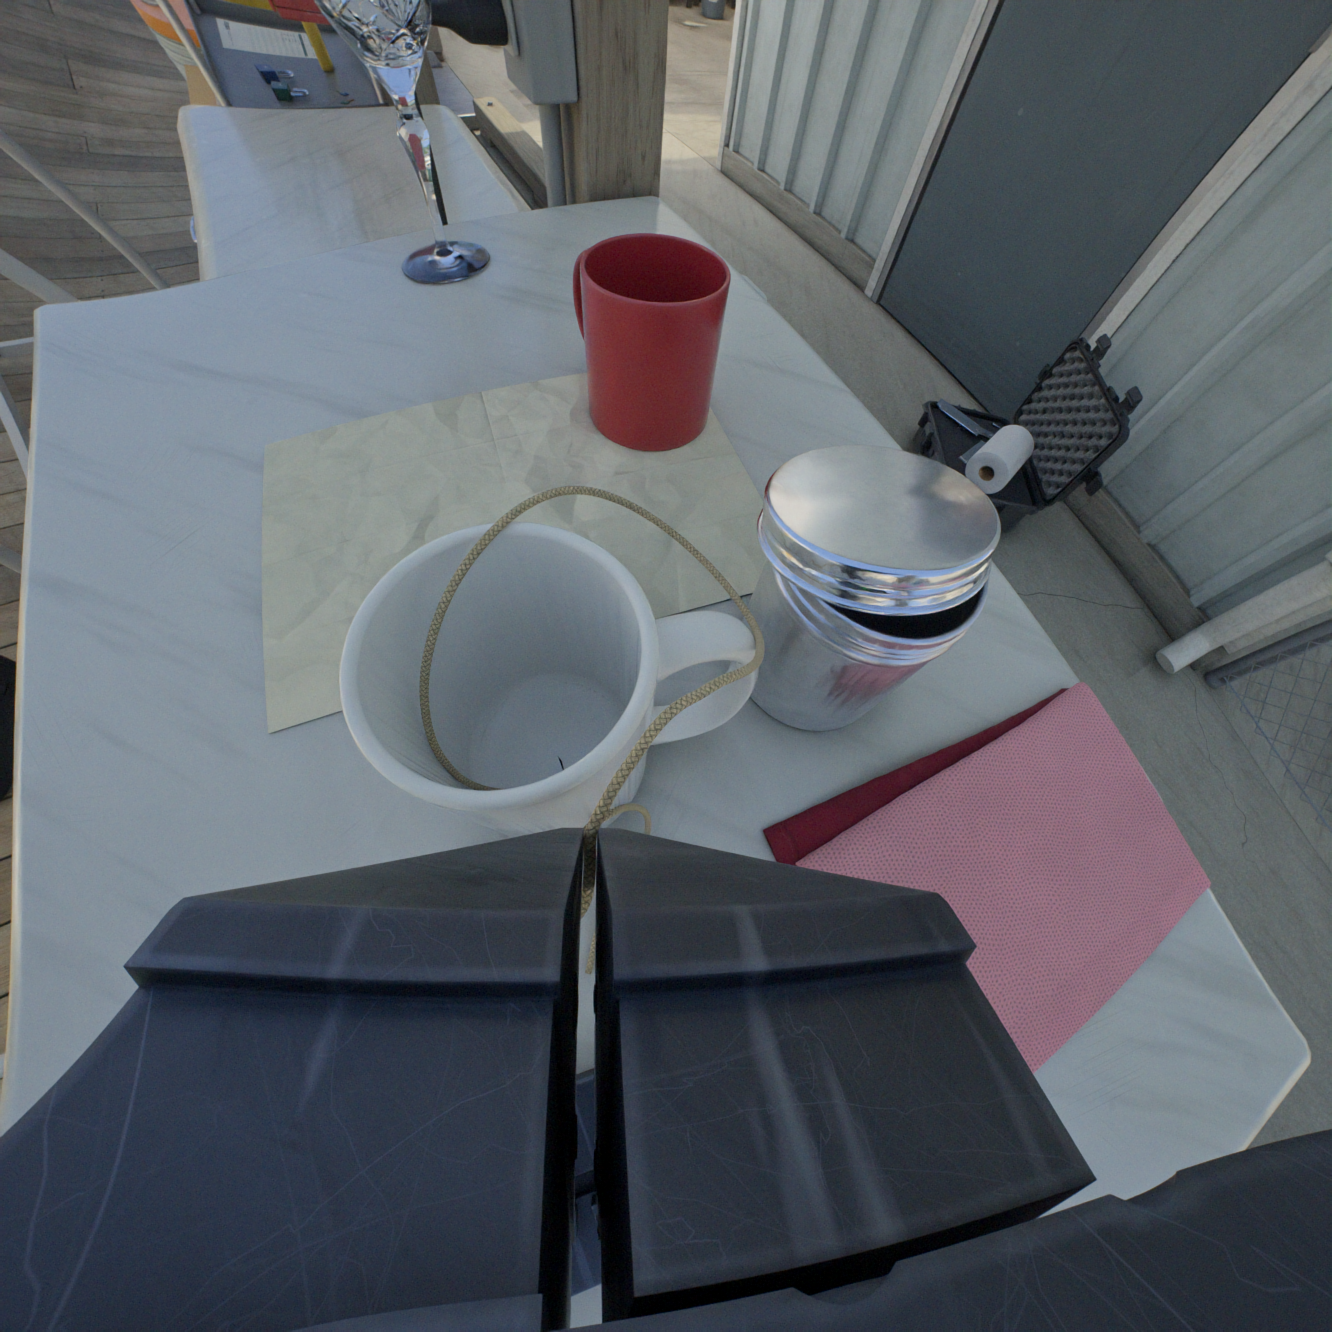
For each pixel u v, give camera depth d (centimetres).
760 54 178.6
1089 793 25.7
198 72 159.9
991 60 116.4
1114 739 26.8
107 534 25.6
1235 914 112.8
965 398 174.6
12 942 18.1
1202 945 24.1
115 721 21.9
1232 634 120.9
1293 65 83.4
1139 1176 19.6
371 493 28.4
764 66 179.9
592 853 11.1
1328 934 113.7
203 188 78.0
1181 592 136.4
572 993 5.4
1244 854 119.6
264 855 20.8
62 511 25.9
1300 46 82.7
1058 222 121.5
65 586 24.1
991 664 29.0
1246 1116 21.0
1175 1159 20.0
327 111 95.9
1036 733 26.1
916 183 151.1
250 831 21.0
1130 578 149.8
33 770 20.5
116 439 28.3
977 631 29.8
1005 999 21.4
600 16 33.5
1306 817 127.0
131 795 20.8
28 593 23.8
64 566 24.6
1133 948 23.1
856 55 145.7
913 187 152.4
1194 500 123.5
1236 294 98.4
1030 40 108.7
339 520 27.5
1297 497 103.5
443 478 29.4
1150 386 123.0
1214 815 122.9
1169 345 114.3
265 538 26.6
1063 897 23.4
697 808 24.0
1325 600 103.9
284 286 35.8
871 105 151.6
